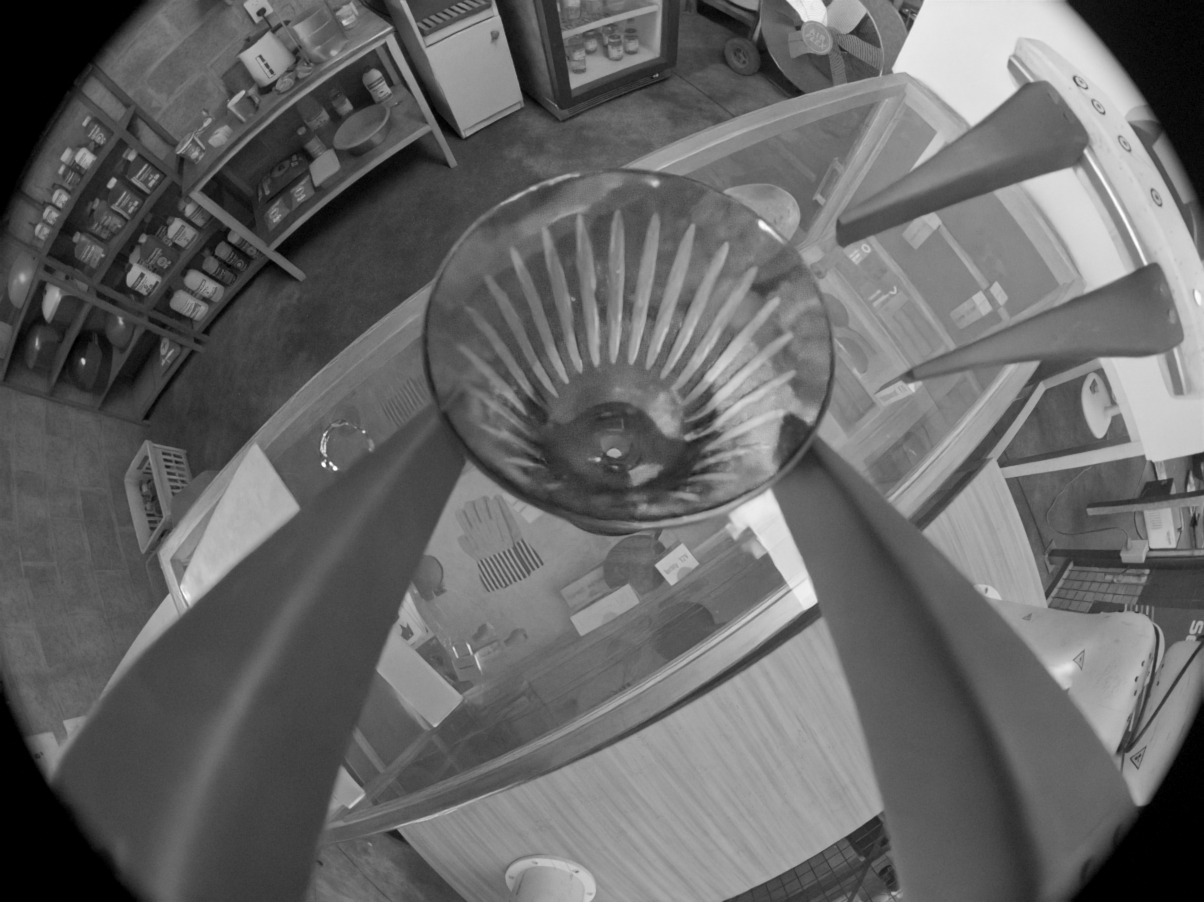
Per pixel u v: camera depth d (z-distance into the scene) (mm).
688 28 1647
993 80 347
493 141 1578
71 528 829
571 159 1536
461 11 973
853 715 441
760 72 1510
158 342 1495
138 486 1313
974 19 272
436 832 447
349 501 62
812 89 1424
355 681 54
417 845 444
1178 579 443
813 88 1425
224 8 500
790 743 443
